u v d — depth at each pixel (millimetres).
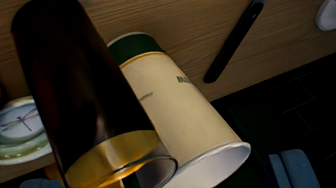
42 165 421
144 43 310
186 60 395
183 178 318
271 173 103
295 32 469
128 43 307
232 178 934
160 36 342
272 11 402
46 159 415
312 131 1202
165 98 271
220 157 313
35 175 851
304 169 98
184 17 337
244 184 932
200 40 379
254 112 1037
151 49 306
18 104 282
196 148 245
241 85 515
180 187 314
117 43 310
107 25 297
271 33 440
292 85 1310
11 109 282
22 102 283
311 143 1174
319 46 544
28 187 108
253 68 491
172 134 253
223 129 262
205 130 254
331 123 1230
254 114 1034
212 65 426
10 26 250
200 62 413
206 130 255
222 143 250
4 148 337
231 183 927
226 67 452
